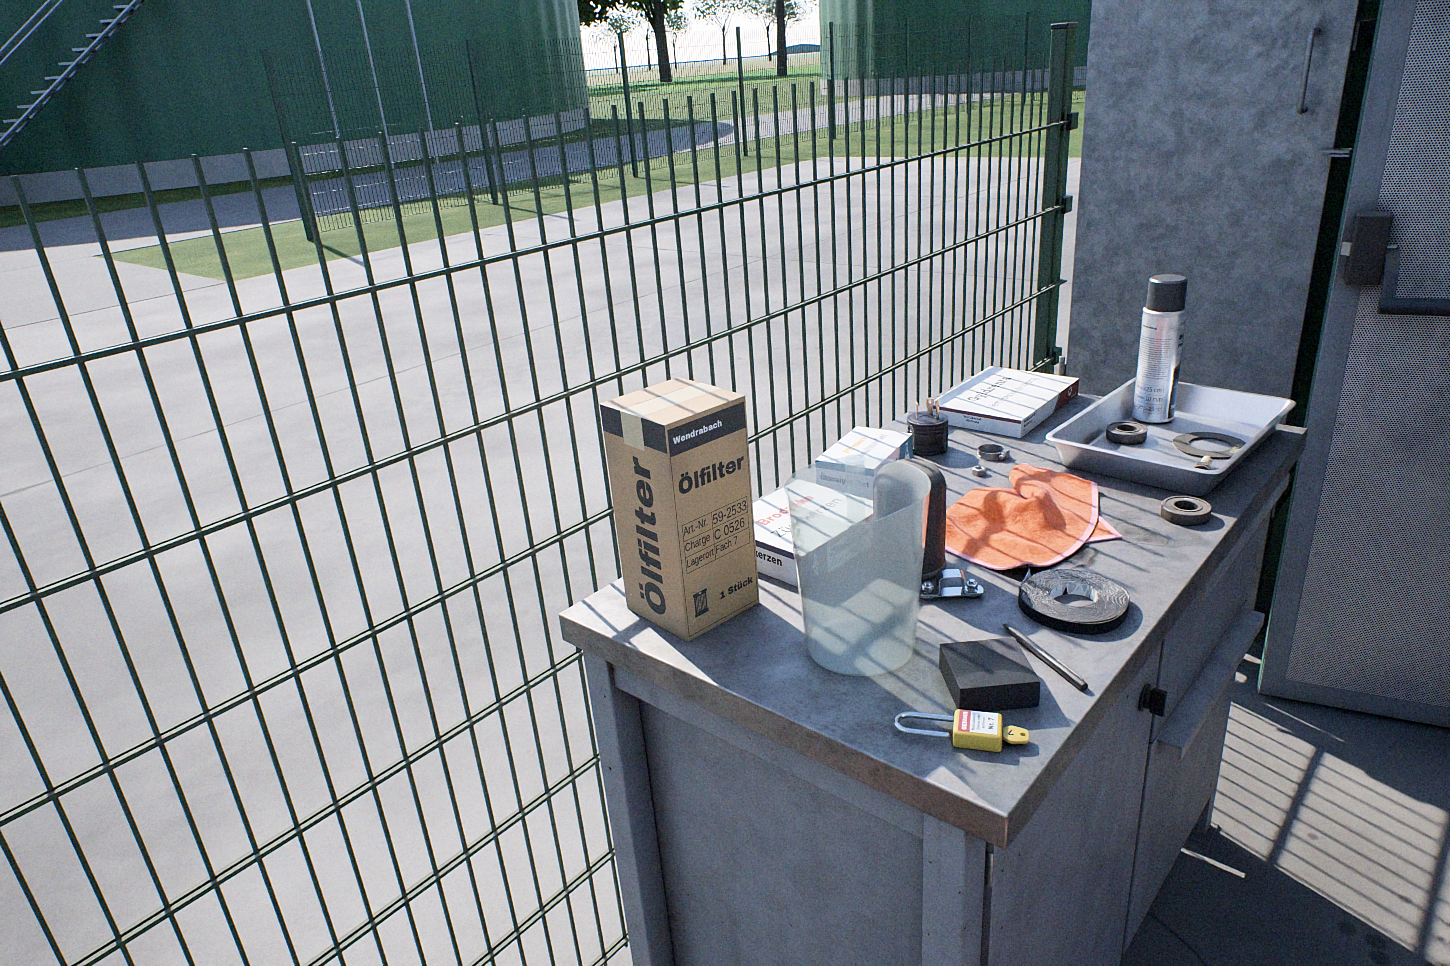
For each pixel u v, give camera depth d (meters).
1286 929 1.704
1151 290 1.551
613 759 1.257
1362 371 1.918
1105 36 2.072
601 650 1.167
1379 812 1.935
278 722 2.488
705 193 11.645
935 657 1.058
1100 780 1.179
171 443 0.957
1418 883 1.772
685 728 1.207
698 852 1.292
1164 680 1.323
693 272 7.365
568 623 1.195
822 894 1.144
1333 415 1.973
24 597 0.885
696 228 9.277
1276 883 1.796
